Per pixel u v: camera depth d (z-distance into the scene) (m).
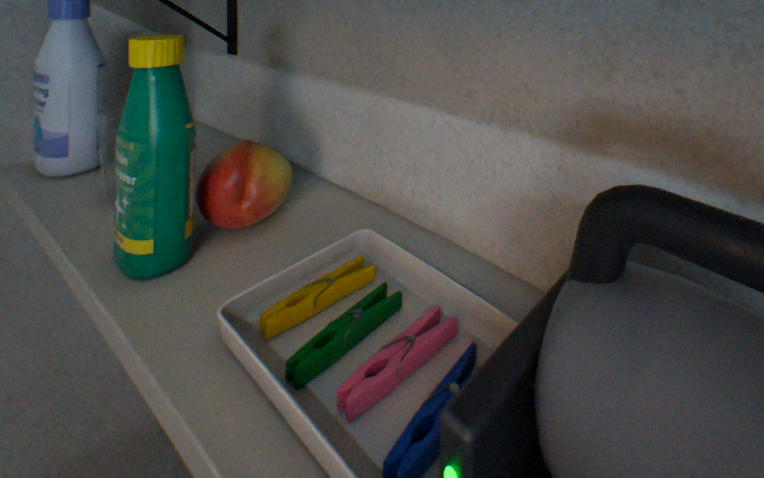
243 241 0.461
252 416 0.291
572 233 0.376
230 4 0.726
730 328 0.201
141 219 0.405
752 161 0.298
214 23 0.773
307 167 0.615
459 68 0.445
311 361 0.307
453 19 0.447
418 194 0.486
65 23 0.619
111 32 0.762
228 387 0.310
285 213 0.509
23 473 0.728
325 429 0.279
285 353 0.329
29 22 0.694
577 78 0.367
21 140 0.696
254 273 0.414
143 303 0.384
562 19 0.373
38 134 0.615
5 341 0.702
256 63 0.692
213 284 0.403
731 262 0.192
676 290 0.220
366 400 0.288
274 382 0.286
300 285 0.389
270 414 0.292
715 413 0.178
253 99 0.700
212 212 0.455
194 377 0.318
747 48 0.296
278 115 0.658
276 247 0.450
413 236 0.464
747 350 0.192
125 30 0.775
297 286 0.387
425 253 0.438
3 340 0.700
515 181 0.409
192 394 0.306
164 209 0.410
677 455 0.177
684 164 0.322
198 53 0.813
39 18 0.701
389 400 0.295
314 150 0.604
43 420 0.741
